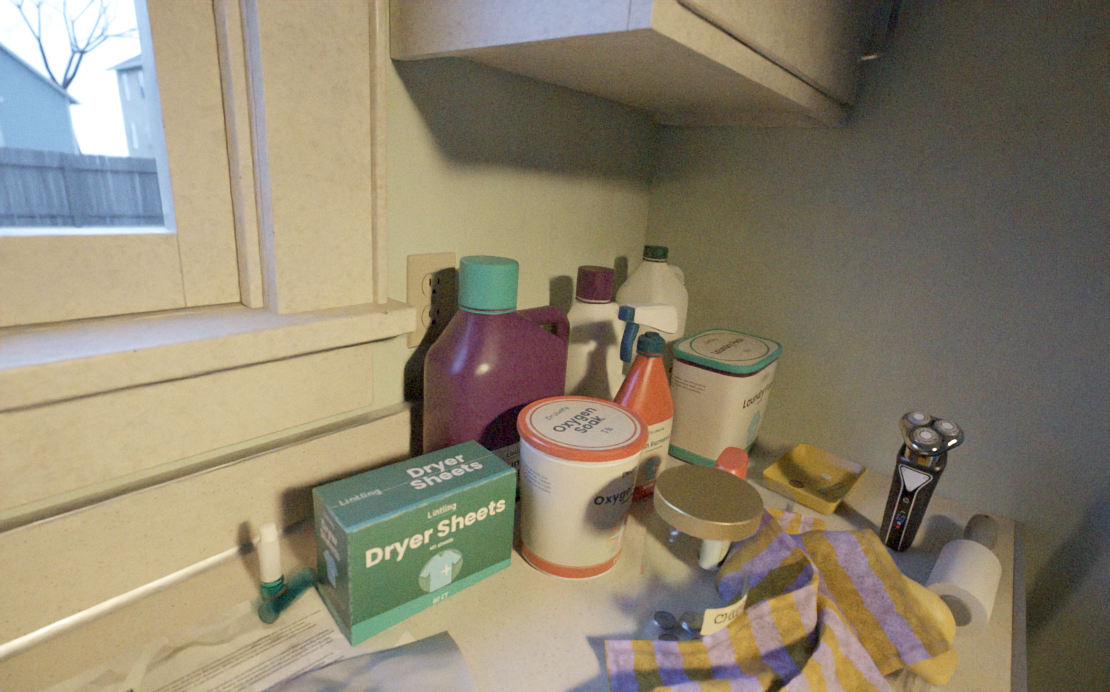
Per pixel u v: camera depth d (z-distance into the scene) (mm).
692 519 402
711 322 950
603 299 756
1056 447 678
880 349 785
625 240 959
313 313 521
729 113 843
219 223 503
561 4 402
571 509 507
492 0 445
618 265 962
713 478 457
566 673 437
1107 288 625
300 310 523
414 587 469
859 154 759
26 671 403
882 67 724
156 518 470
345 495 454
